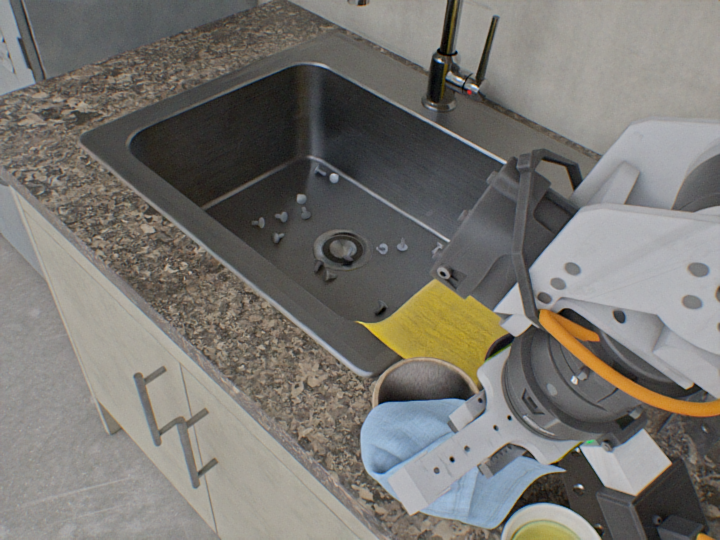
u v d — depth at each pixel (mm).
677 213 210
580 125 921
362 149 1072
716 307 219
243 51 1068
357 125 1056
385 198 1084
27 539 1321
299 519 809
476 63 993
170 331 670
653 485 313
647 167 274
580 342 270
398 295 939
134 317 885
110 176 821
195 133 968
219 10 1223
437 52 949
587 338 265
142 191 797
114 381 1176
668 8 767
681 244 212
